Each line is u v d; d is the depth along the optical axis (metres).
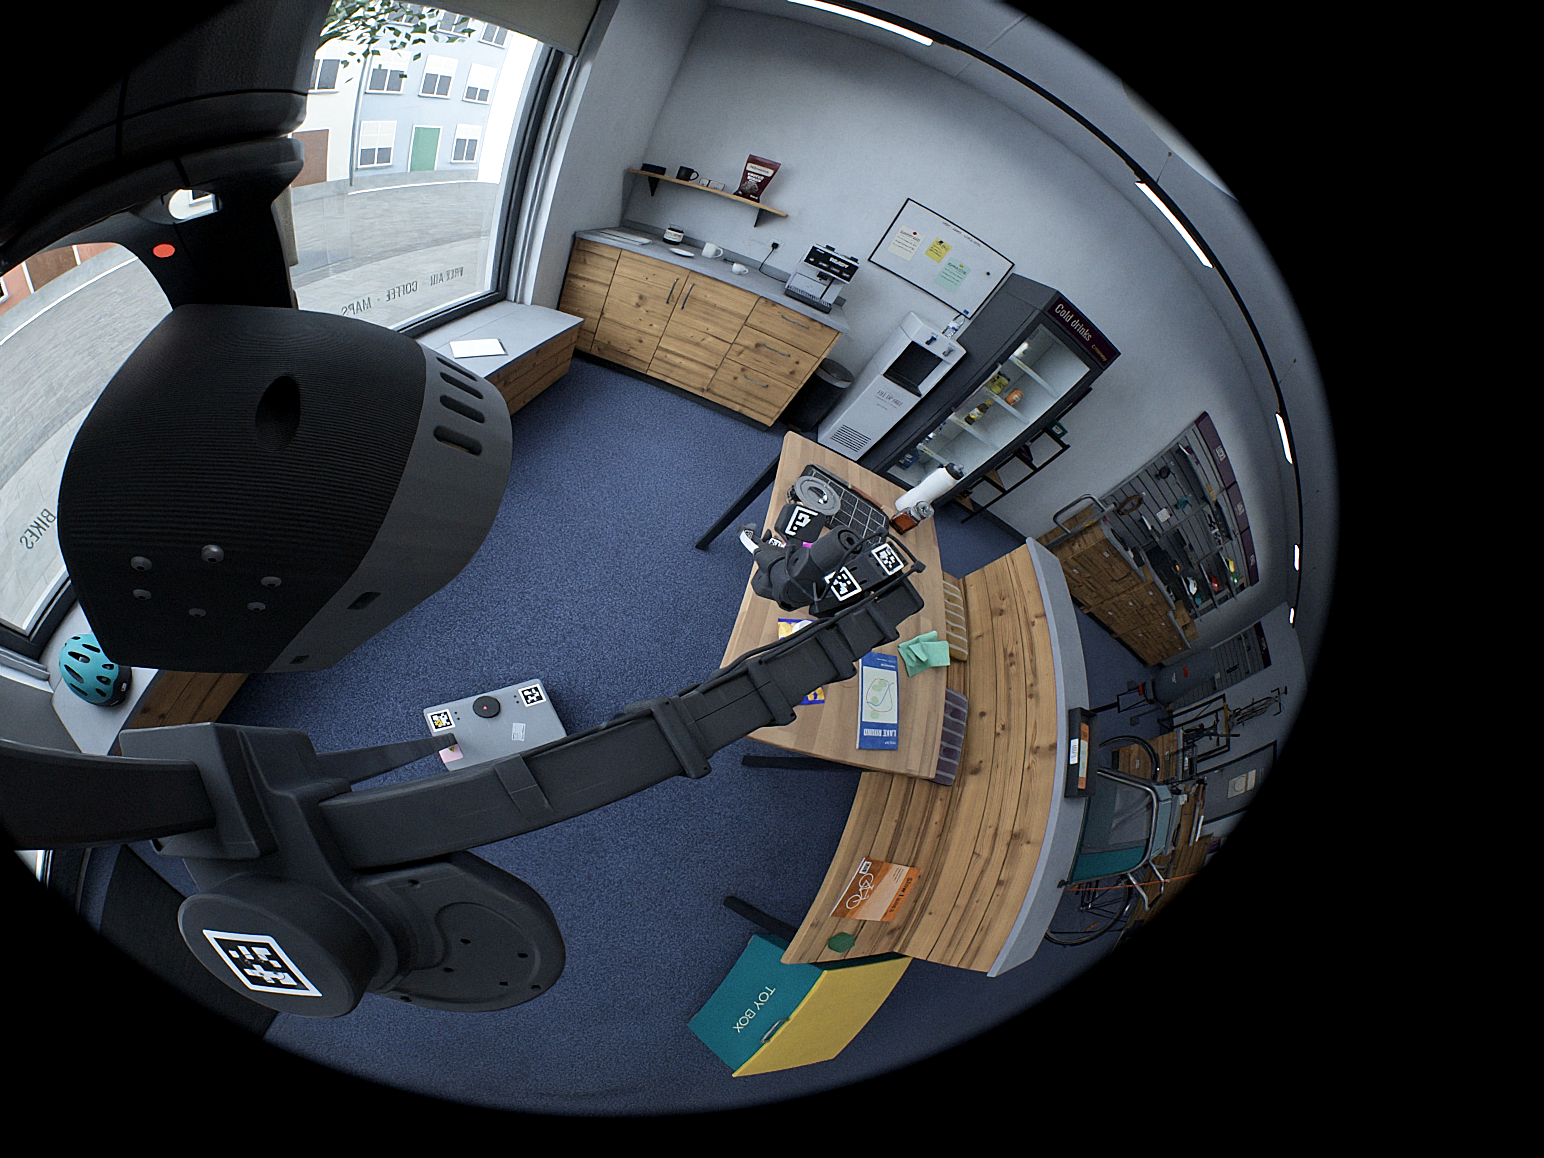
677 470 1.955
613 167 1.467
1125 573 1.755
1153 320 0.805
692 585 1.555
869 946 0.378
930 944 0.289
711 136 1.361
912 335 1.644
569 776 0.167
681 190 1.717
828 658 0.248
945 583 1.234
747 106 1.126
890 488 1.083
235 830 0.076
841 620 0.268
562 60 0.694
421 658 1.136
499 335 1.583
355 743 0.902
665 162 1.584
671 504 1.802
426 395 0.053
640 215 1.934
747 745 1.177
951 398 1.653
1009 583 1.057
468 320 1.625
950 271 1.464
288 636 0.062
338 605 0.059
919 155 0.999
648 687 1.254
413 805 0.138
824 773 1.138
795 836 0.958
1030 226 0.978
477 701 0.954
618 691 1.224
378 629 0.077
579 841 0.869
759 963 0.502
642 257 1.699
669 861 0.861
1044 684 0.701
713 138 1.369
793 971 0.400
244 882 0.058
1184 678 0.687
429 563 0.061
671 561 1.605
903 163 1.087
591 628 1.348
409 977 0.062
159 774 0.063
